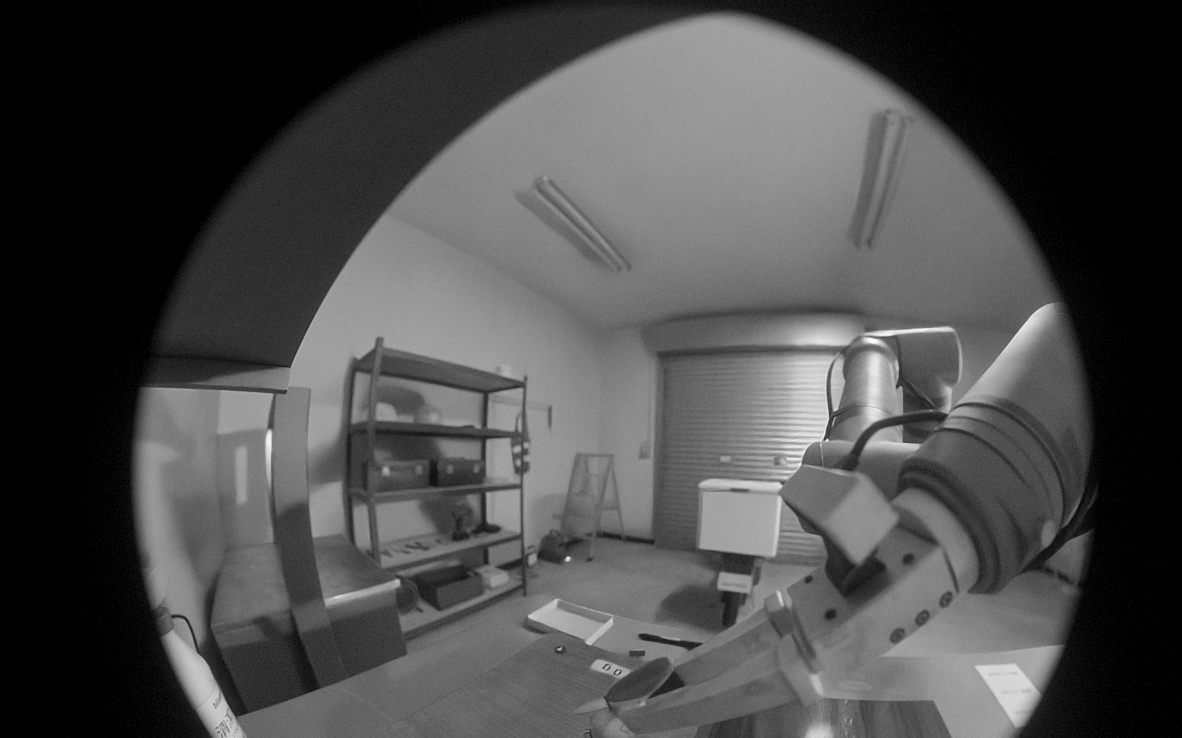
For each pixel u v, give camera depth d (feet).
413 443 6.587
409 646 4.763
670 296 10.042
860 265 5.989
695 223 5.986
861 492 0.292
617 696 0.540
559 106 2.798
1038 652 0.539
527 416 10.196
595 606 7.488
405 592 5.177
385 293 5.291
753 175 4.085
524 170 4.289
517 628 1.721
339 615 1.875
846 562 0.390
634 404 13.484
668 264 7.997
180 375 0.327
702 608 7.364
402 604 5.087
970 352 6.529
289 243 0.219
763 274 7.793
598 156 4.042
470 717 0.860
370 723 0.747
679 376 12.409
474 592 6.599
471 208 5.218
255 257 0.204
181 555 0.905
